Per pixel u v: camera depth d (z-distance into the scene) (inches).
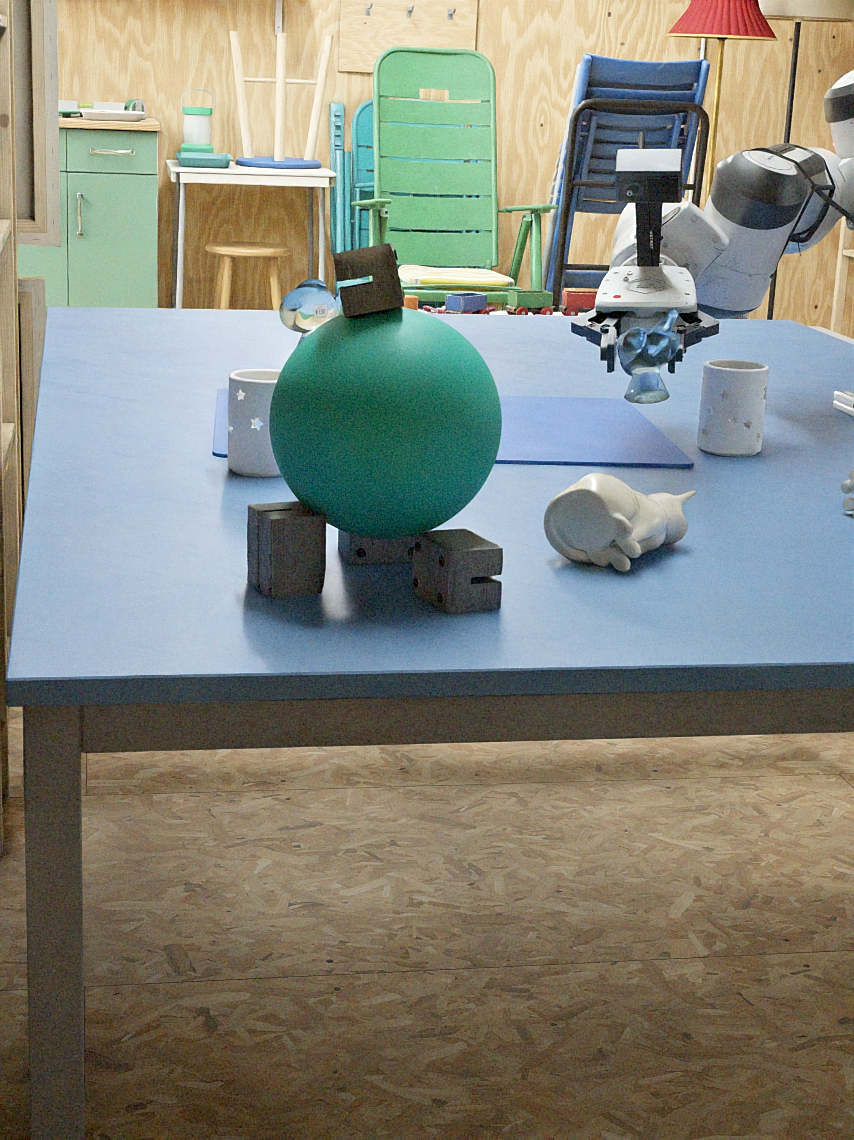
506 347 103.12
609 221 269.46
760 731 50.70
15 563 122.78
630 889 99.02
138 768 112.55
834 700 50.86
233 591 54.12
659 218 71.91
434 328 53.07
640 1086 79.87
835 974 90.66
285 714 47.93
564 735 49.61
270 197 259.70
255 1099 77.53
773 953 92.54
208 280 261.41
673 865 102.26
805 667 49.96
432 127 238.97
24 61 118.10
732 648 50.90
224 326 106.15
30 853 47.69
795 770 117.10
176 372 90.33
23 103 119.09
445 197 258.85
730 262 76.14
